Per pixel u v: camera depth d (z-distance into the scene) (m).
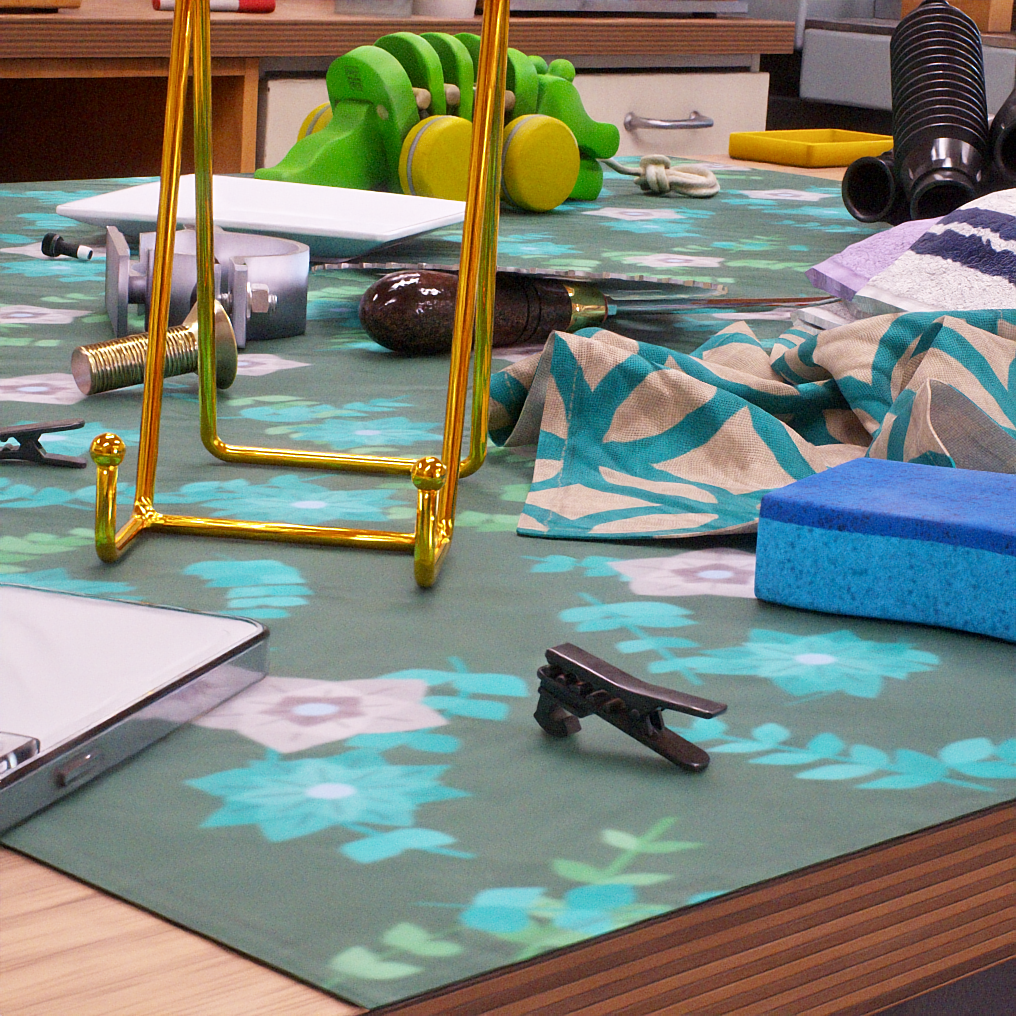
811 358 0.892
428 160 1.387
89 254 1.195
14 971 0.442
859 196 1.453
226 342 0.909
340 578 0.692
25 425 0.800
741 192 1.619
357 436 0.865
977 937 0.559
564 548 0.737
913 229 1.124
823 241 1.415
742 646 0.652
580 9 3.114
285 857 0.496
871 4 3.552
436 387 0.955
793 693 0.616
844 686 0.624
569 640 0.648
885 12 3.544
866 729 0.593
